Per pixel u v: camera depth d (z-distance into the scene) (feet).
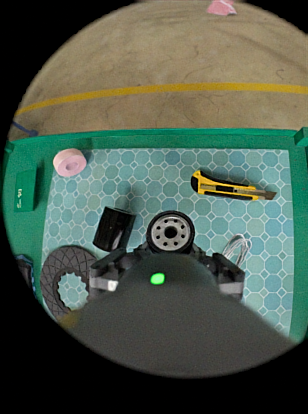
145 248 0.642
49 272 1.148
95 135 1.350
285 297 0.996
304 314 0.961
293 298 0.994
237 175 1.188
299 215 1.098
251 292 1.025
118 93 4.576
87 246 1.185
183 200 1.188
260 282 1.033
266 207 1.125
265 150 1.205
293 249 1.053
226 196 1.100
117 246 0.987
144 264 0.316
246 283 1.040
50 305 1.092
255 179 1.170
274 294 1.008
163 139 1.306
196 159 1.240
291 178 1.153
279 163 1.176
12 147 1.459
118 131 1.282
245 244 1.066
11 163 1.441
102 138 1.364
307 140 1.100
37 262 1.203
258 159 1.197
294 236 1.075
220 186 1.113
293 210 1.109
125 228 1.017
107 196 1.248
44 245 1.219
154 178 1.241
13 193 1.363
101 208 1.234
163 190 1.216
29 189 1.341
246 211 1.132
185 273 0.273
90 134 1.332
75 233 1.214
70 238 1.210
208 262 0.612
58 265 1.154
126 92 4.552
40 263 1.199
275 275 1.032
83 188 1.282
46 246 1.216
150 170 1.257
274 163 1.180
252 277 1.044
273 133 1.201
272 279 1.029
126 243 1.051
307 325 0.938
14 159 1.444
